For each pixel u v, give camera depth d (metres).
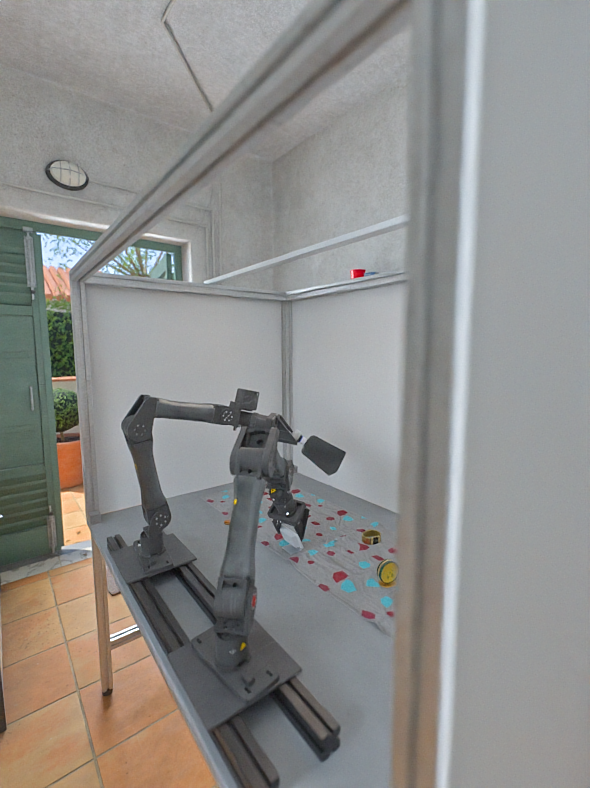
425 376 0.252
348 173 2.465
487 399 0.243
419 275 0.243
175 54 1.955
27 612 1.976
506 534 0.279
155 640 0.831
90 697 1.491
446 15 0.226
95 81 2.147
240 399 1.198
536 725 0.358
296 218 2.900
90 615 1.951
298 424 1.922
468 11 0.207
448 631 0.245
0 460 2.335
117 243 0.847
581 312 0.335
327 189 2.621
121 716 1.414
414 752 0.285
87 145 2.281
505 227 0.238
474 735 0.275
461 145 0.215
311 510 1.493
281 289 3.115
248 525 0.752
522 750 0.340
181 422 1.635
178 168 0.550
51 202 2.201
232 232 2.920
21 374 2.363
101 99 2.299
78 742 1.320
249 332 1.801
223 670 0.684
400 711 0.282
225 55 1.961
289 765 0.581
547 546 0.334
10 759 1.267
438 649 0.252
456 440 0.231
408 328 0.252
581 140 0.301
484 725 0.284
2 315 2.281
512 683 0.311
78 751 1.291
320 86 0.343
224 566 0.723
